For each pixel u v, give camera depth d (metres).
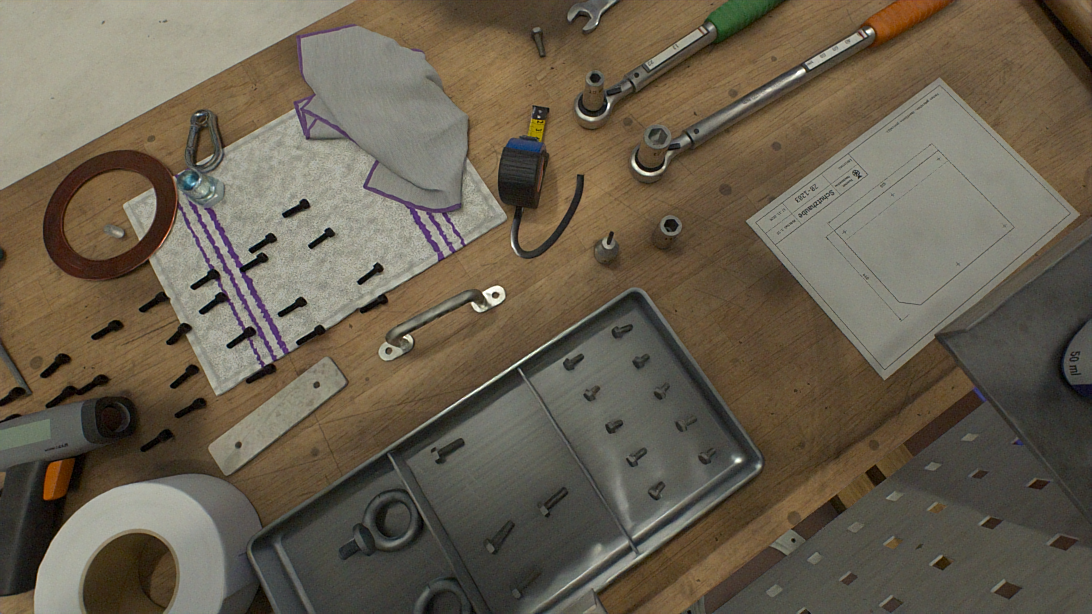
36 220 0.489
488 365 0.458
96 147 0.506
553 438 0.440
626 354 0.456
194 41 1.533
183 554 0.373
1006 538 0.243
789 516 0.429
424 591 0.399
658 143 0.465
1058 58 0.529
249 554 0.390
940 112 0.514
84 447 0.412
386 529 0.423
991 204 0.491
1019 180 0.497
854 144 0.505
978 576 0.233
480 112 0.515
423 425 0.412
